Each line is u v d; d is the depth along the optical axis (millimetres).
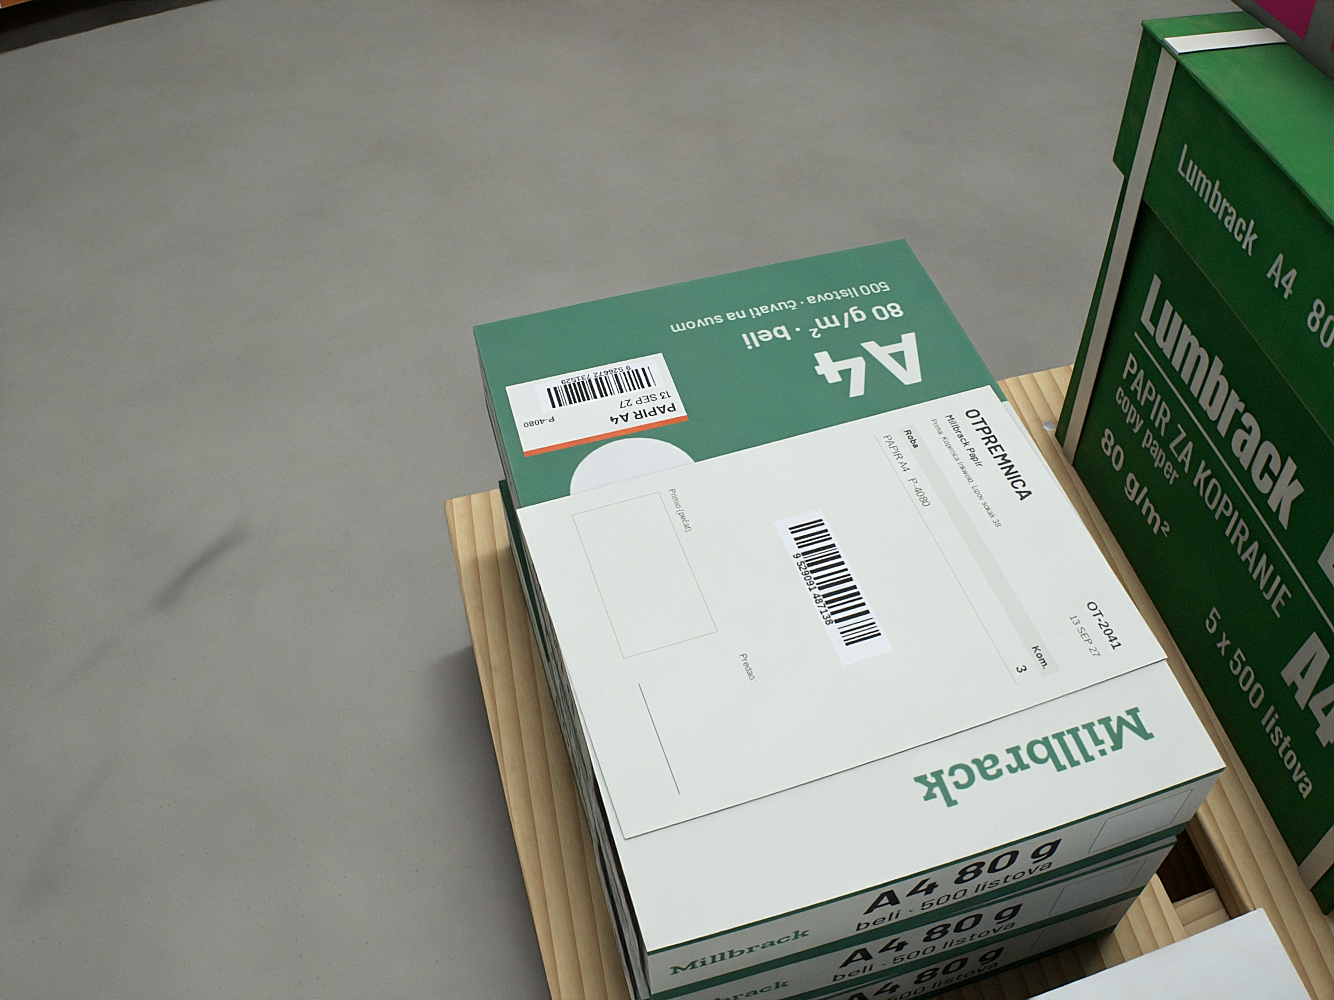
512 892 720
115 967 686
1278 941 427
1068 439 726
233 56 1333
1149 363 622
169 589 866
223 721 796
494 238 1106
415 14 1373
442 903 716
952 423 538
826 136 1196
